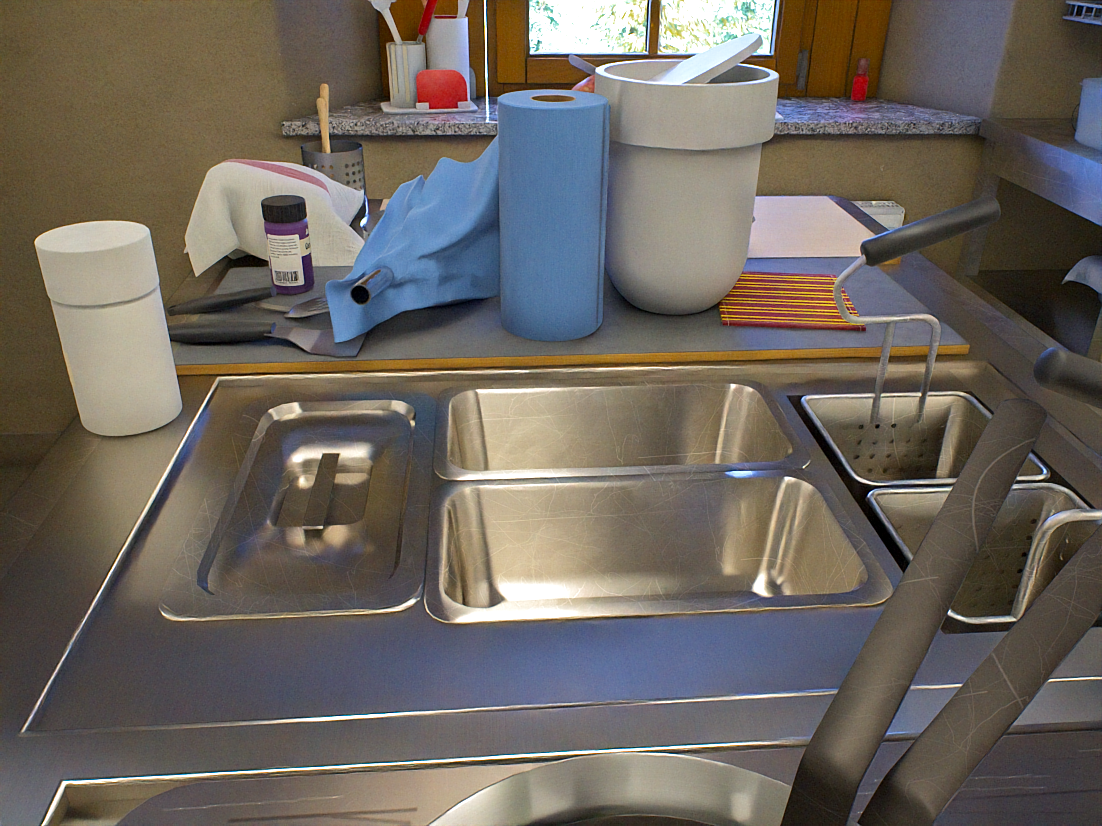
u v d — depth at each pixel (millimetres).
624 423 939
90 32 2017
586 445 945
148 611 622
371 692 560
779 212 1426
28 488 734
